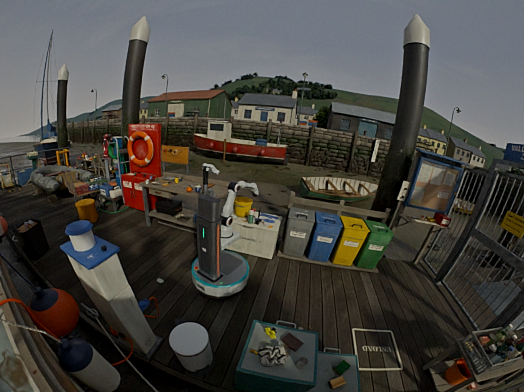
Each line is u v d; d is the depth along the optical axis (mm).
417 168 2052
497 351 509
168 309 1479
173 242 2560
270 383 683
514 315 701
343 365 876
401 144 2271
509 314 753
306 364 729
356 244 2268
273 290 1941
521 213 1914
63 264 1565
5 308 215
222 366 1046
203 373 930
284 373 677
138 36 2488
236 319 1515
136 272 1839
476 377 430
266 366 712
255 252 2521
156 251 2289
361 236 2214
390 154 2452
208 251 1550
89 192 3006
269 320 1543
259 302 1753
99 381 344
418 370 902
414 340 1220
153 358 980
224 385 896
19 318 239
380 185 2654
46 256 1558
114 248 756
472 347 609
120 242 2294
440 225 2035
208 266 1622
